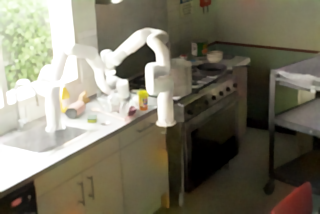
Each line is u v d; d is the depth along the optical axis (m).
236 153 5.168
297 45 5.629
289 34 5.640
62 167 3.465
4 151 3.515
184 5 5.446
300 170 4.714
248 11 5.808
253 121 6.149
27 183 3.224
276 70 4.431
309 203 3.205
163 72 3.690
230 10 5.916
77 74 4.332
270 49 5.799
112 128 3.806
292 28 5.605
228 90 4.823
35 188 3.273
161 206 4.641
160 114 3.805
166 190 4.546
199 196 4.773
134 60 4.924
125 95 3.836
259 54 5.883
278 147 5.655
